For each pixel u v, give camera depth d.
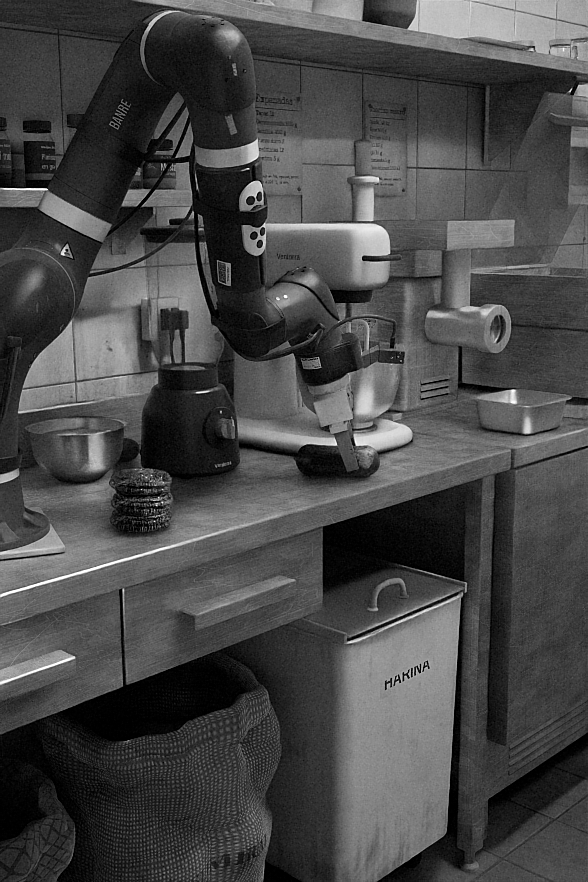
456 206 2.805
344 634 1.870
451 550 2.233
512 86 2.769
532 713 2.275
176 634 1.551
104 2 1.655
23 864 1.543
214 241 1.570
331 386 1.784
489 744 2.265
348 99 2.462
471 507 2.094
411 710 2.052
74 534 1.548
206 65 1.430
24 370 1.444
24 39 1.866
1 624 1.314
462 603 2.234
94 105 1.574
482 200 2.883
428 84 2.656
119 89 1.565
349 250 1.966
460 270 2.295
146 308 2.099
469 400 2.606
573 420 2.352
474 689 2.158
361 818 1.992
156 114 1.608
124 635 1.483
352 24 1.993
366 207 2.355
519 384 2.646
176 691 2.089
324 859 2.007
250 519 1.617
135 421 2.116
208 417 1.837
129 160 1.590
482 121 2.834
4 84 1.850
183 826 1.767
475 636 2.136
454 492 2.205
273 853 2.107
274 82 2.293
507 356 2.657
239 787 1.832
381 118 2.534
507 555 2.143
